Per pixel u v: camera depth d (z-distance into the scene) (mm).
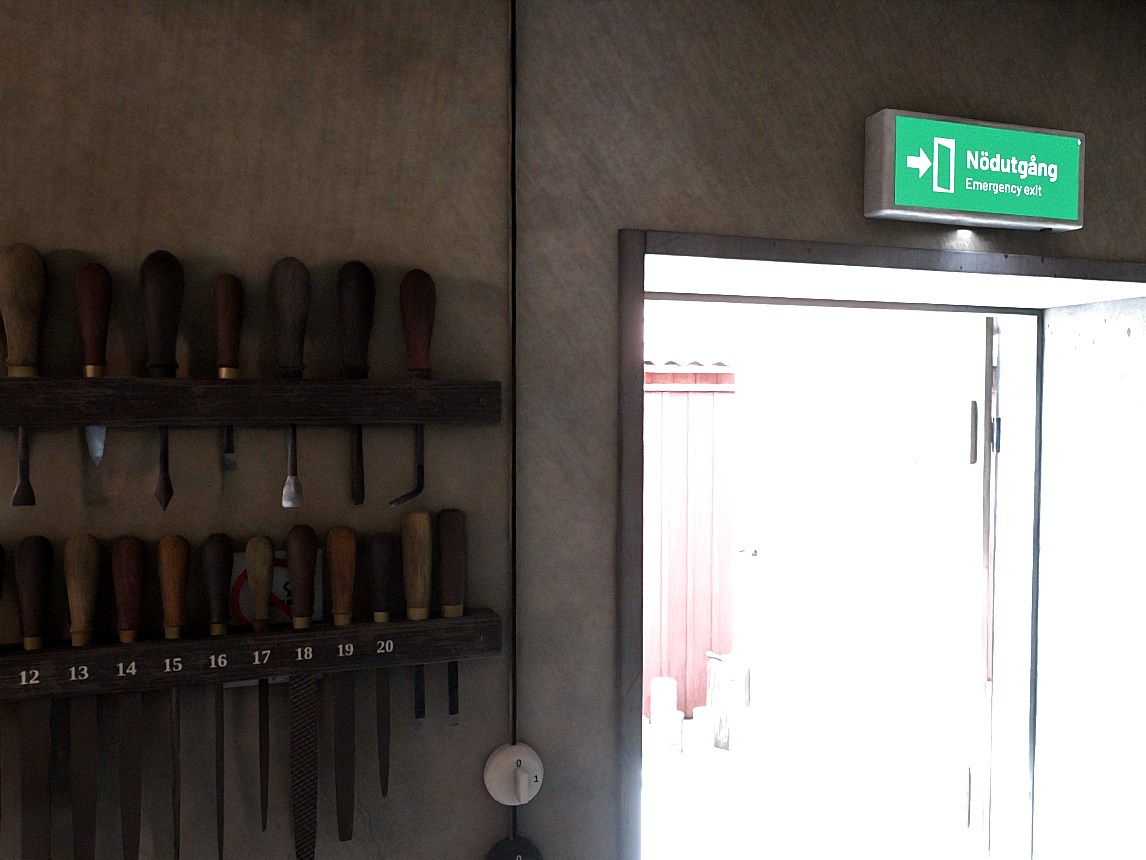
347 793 944
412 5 978
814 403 2278
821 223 1155
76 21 875
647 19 1068
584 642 1069
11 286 828
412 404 940
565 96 1038
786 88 1131
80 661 847
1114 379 1547
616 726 1087
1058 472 1658
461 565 979
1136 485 1510
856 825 2169
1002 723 1791
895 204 1136
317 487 964
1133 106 1319
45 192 872
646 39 1068
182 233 912
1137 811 1515
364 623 964
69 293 881
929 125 1148
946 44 1208
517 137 1021
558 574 1056
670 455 5107
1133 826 1522
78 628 860
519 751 1025
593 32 1046
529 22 1021
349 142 962
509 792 1015
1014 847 1748
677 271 1203
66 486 886
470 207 1007
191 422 873
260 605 915
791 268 1174
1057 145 1217
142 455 908
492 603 1031
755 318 8176
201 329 921
